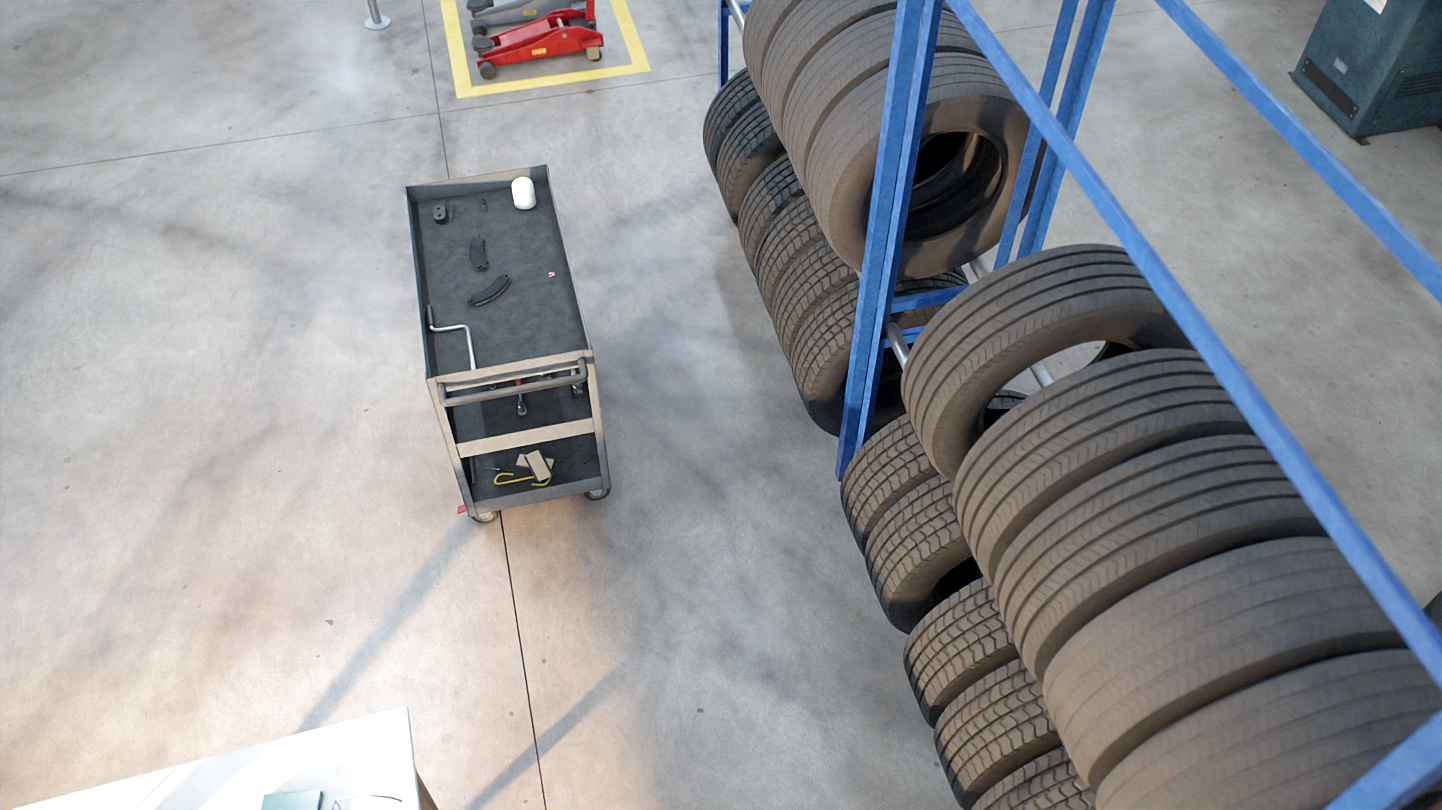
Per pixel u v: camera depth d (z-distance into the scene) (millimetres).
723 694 3546
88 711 3492
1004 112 3023
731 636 3678
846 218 3171
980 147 3364
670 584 3803
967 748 2838
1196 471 2137
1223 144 5406
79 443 4175
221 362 4442
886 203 3071
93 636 3660
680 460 4145
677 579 3816
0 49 5853
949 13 3261
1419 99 5330
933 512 3124
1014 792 2698
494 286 3588
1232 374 1657
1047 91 2913
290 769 2629
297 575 3815
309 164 5254
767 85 3518
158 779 2611
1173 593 2034
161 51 5852
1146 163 5307
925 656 3020
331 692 3540
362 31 5988
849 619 3722
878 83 3047
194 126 5437
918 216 3567
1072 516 2197
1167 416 2224
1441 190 5193
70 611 3719
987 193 3522
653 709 3511
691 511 3998
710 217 5031
